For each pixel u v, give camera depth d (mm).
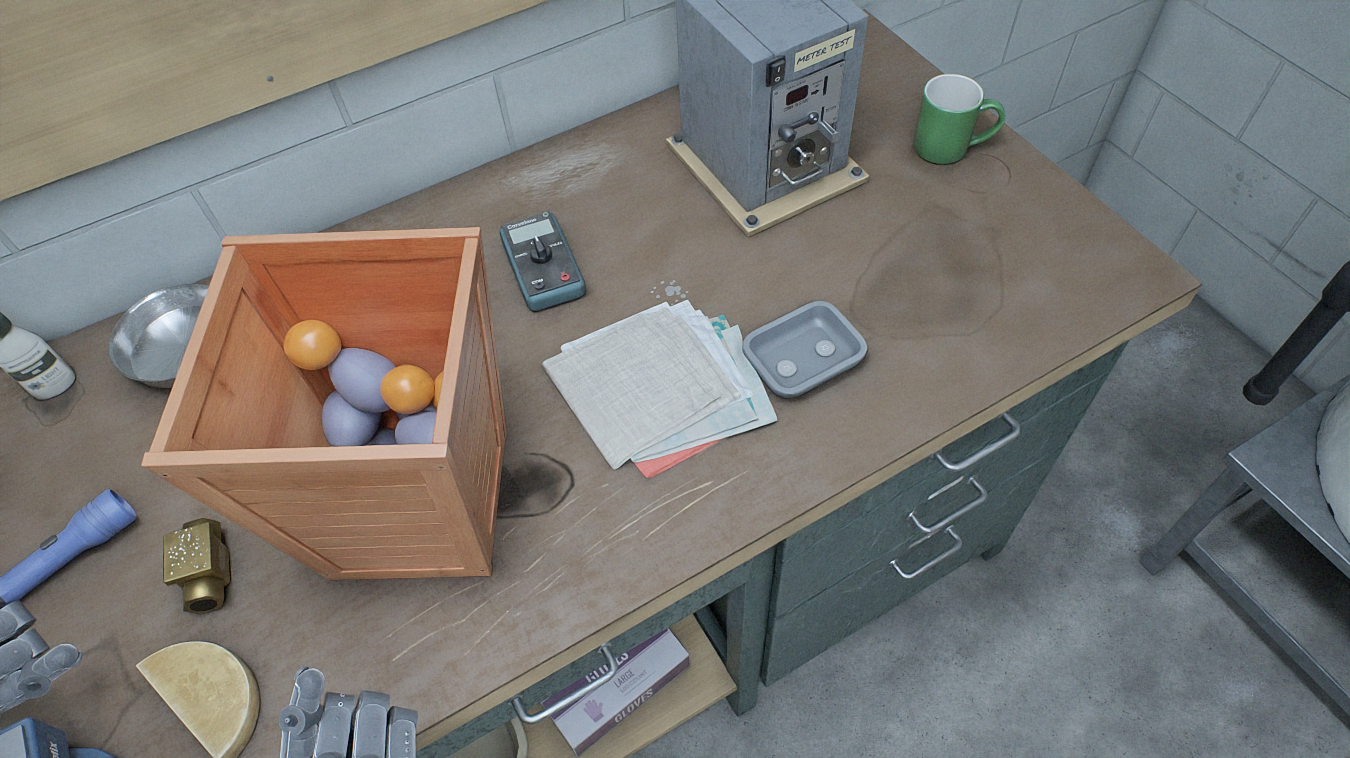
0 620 614
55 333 1172
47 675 606
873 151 1314
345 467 713
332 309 901
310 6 1024
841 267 1192
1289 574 1844
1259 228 2021
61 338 1174
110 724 895
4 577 954
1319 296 1967
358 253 843
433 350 947
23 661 615
